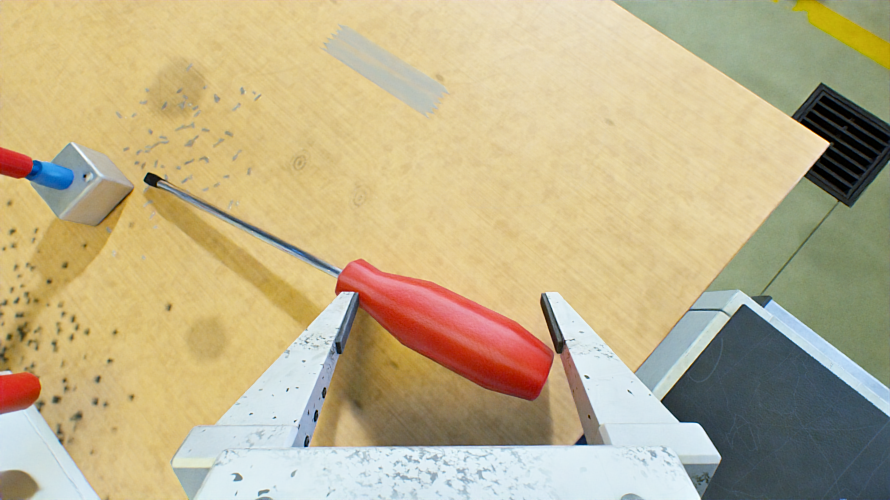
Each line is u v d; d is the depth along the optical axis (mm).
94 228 223
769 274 990
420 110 210
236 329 203
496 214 198
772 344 289
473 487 79
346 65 223
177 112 230
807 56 1075
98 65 243
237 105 224
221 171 220
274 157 218
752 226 183
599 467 83
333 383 192
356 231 205
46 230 226
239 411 114
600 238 190
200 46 236
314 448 87
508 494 78
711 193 188
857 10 1082
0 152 177
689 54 201
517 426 179
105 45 245
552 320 159
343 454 85
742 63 1093
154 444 197
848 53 1064
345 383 192
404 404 187
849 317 953
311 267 204
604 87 203
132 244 218
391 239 202
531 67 210
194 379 201
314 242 206
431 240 199
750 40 1102
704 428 284
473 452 86
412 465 83
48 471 188
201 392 199
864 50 1061
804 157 186
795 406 280
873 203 991
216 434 105
